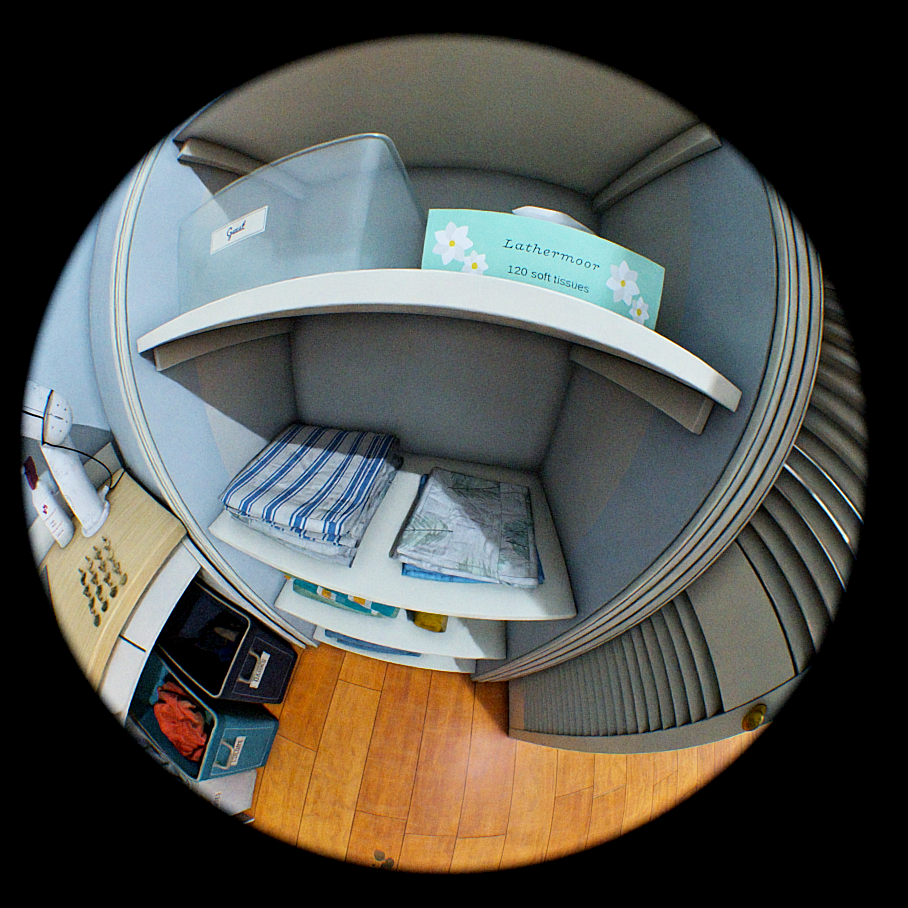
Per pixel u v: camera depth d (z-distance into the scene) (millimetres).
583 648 328
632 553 213
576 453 412
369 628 508
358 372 515
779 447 70
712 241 64
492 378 494
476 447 588
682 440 166
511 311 101
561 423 498
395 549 346
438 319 439
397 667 735
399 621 542
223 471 344
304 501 324
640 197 131
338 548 301
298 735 341
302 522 285
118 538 135
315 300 104
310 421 598
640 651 239
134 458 236
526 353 455
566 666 424
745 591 97
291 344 484
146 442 166
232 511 297
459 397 525
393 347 478
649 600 202
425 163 230
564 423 482
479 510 440
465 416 548
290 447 451
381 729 472
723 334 98
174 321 103
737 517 118
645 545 195
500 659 504
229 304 102
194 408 254
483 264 159
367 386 532
